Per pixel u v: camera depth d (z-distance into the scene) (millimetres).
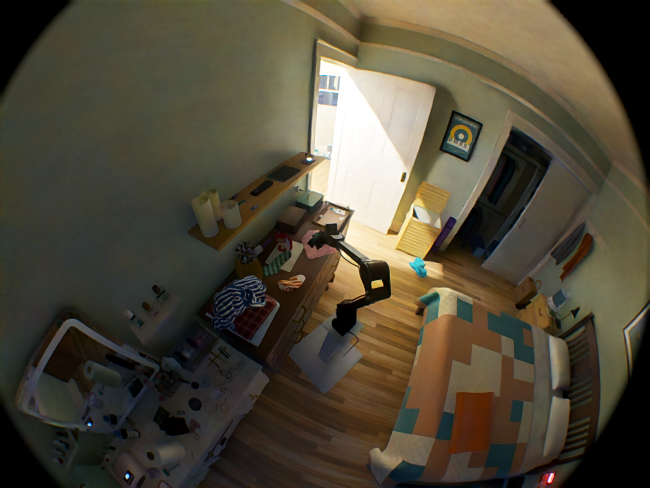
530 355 963
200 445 583
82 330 344
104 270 456
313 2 629
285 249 1328
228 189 928
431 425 784
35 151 126
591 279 722
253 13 454
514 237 1898
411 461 647
